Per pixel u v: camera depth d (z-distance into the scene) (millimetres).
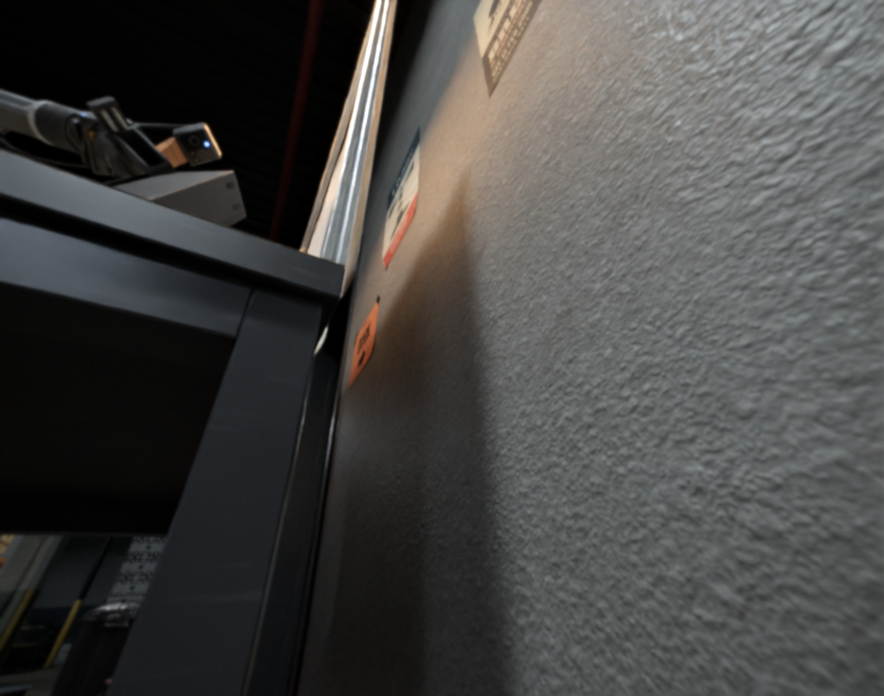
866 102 232
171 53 3047
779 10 293
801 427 218
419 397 756
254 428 228
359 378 1290
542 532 374
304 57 2578
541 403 423
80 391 406
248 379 241
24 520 714
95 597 11961
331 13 2877
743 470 237
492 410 509
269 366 252
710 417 261
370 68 527
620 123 418
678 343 295
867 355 203
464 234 753
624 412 324
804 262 236
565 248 452
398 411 849
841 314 215
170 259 259
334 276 304
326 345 2767
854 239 219
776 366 235
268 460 223
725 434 250
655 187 353
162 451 551
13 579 7098
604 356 358
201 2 2804
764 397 236
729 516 238
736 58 313
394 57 3006
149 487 693
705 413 265
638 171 377
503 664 378
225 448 216
